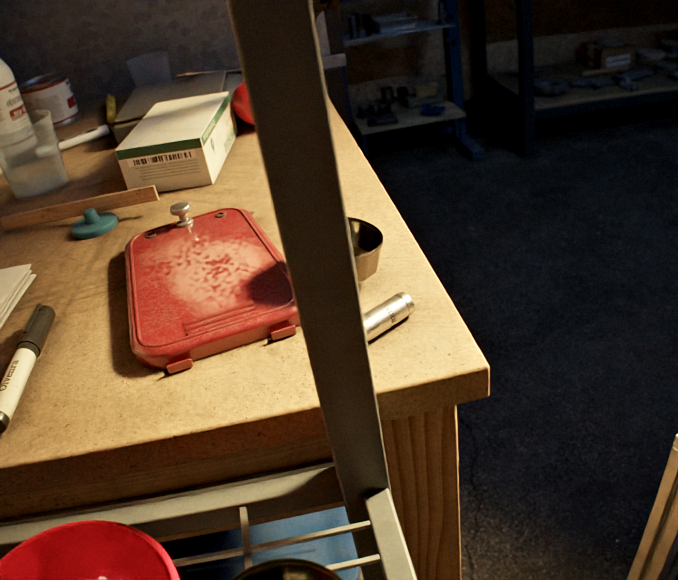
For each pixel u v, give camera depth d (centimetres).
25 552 30.9
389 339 44.5
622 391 154.3
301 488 39.7
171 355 44.5
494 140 296.5
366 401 34.3
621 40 295.2
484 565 121.1
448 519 51.8
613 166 258.9
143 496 52.4
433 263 215.2
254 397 41.4
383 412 41.4
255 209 64.5
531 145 272.8
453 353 42.3
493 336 179.7
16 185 82.5
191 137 68.3
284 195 26.8
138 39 122.0
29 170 86.8
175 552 80.3
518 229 226.2
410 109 283.6
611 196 237.6
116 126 86.0
